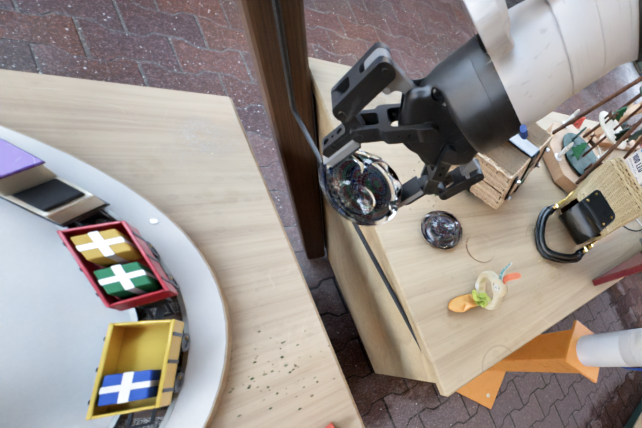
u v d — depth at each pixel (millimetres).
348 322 1045
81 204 268
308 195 649
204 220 359
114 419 265
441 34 1926
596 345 674
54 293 266
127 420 261
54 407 248
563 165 707
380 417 1015
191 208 355
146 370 255
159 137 357
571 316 1849
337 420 379
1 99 292
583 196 581
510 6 2731
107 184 308
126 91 352
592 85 3464
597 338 686
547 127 796
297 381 367
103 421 261
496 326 475
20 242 263
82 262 255
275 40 336
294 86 398
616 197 618
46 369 252
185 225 347
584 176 697
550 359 780
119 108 343
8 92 296
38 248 268
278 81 382
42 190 251
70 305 270
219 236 363
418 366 471
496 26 139
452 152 232
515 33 170
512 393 1388
